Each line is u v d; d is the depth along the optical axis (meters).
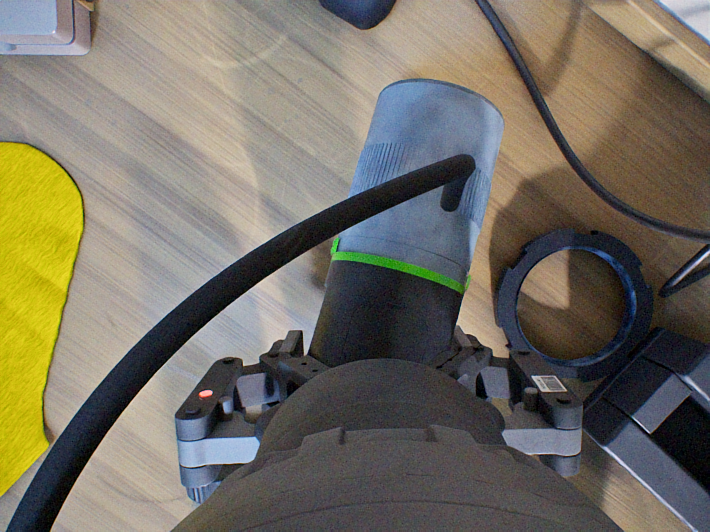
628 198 0.338
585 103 0.333
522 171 0.336
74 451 0.064
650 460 0.301
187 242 0.337
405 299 0.226
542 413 0.180
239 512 0.066
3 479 0.342
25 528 0.062
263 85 0.329
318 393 0.134
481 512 0.059
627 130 0.334
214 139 0.332
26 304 0.337
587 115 0.333
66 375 0.344
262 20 0.326
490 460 0.076
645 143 0.335
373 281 0.229
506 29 0.328
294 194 0.336
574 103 0.333
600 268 0.342
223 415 0.183
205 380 0.202
